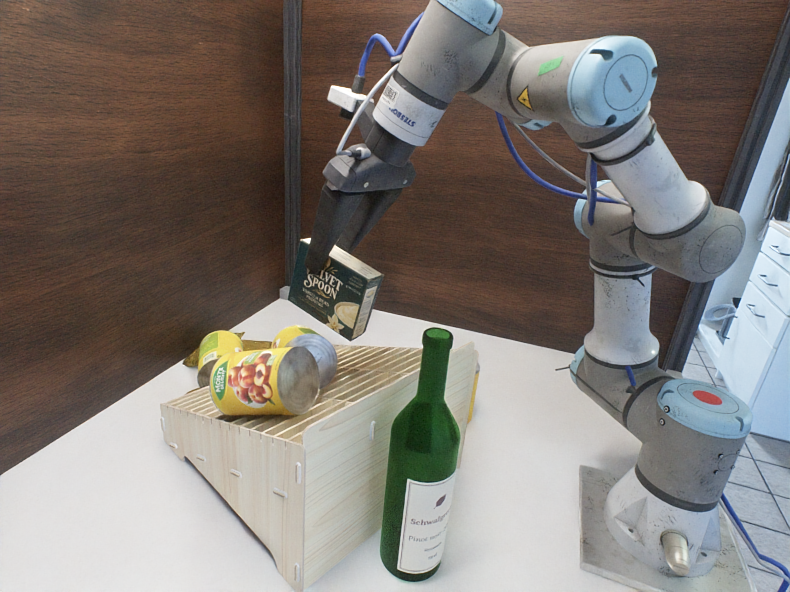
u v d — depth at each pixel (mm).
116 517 612
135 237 794
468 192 1065
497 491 696
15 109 591
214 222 970
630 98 364
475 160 1038
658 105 893
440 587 555
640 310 601
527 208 1033
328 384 665
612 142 400
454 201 1083
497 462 752
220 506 638
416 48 443
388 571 568
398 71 461
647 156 414
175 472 687
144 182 789
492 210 1060
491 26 431
